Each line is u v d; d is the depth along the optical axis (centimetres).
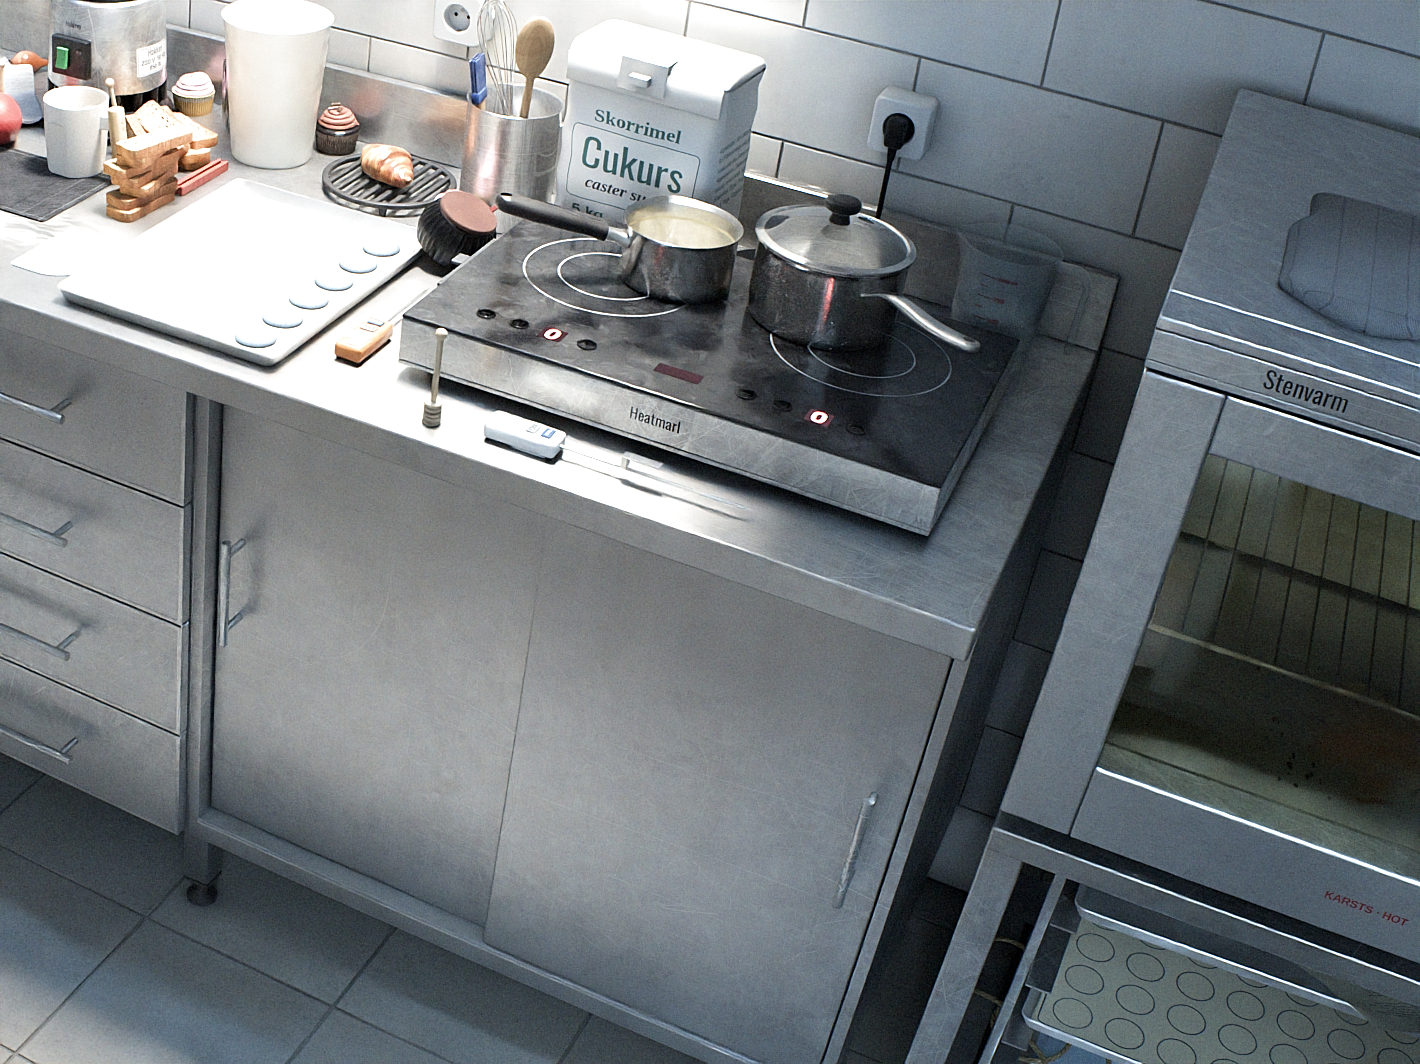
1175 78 202.9
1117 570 153.5
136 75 253.9
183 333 208.9
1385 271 150.2
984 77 214.9
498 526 203.5
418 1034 241.5
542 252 217.1
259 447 216.4
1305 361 137.3
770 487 189.8
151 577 228.8
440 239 225.1
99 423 221.6
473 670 214.6
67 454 226.8
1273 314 143.9
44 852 267.0
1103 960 201.3
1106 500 151.3
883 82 221.8
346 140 257.1
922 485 178.5
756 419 186.3
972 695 200.7
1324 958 160.3
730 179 225.0
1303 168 173.6
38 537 229.7
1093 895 185.1
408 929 236.4
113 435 221.3
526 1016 244.9
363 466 209.6
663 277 206.5
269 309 215.1
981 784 258.3
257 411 204.0
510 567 205.2
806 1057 211.3
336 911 260.1
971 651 176.8
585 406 194.9
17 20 285.2
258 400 203.2
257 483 219.1
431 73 254.3
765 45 227.7
